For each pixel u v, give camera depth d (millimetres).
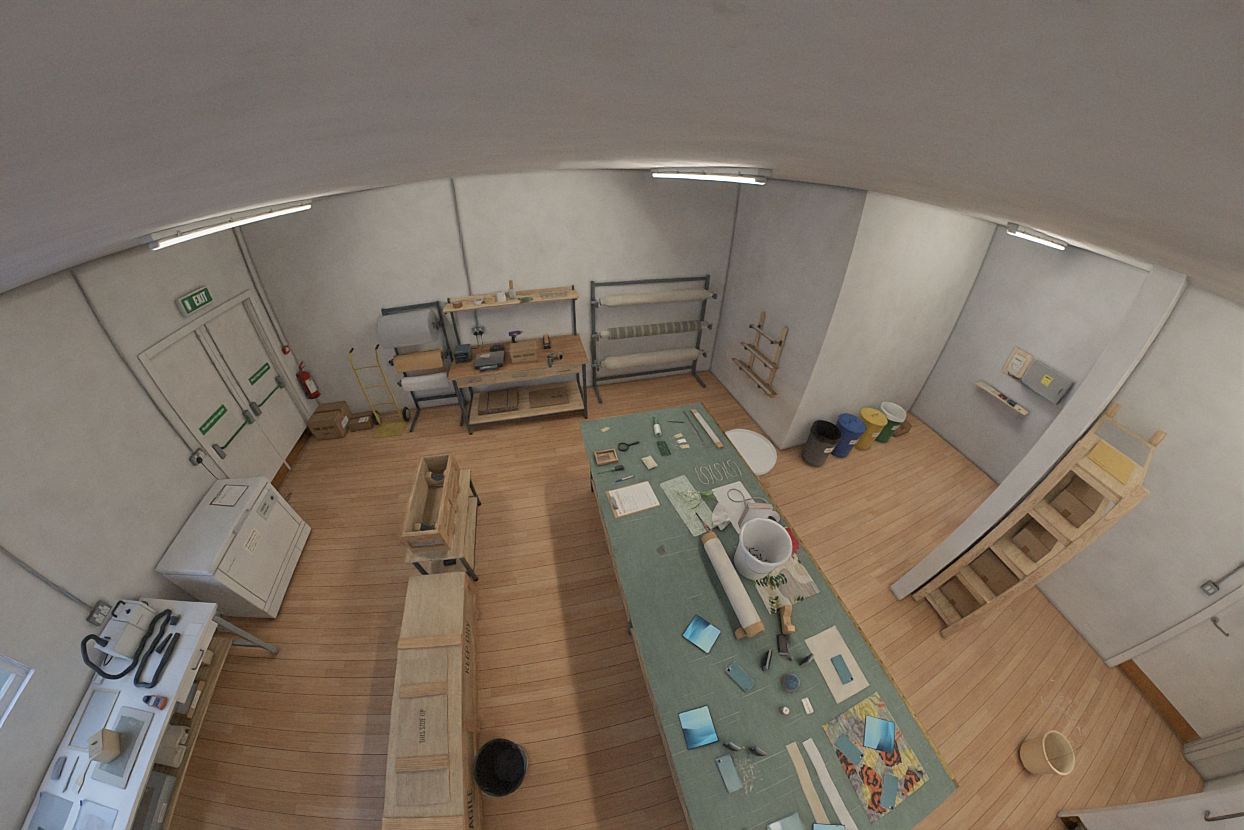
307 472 3291
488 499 3176
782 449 3696
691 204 3722
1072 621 1426
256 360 2949
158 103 88
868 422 3405
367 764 1264
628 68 190
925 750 798
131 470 1375
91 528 1009
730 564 1625
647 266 4048
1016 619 1653
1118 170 115
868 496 3026
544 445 3843
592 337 4375
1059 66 61
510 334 3896
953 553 1675
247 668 1538
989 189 447
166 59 63
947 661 1589
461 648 1710
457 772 1137
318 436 3724
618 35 137
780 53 139
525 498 3203
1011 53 69
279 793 977
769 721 1059
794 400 3375
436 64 156
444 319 3819
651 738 1544
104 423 1225
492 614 2232
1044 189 276
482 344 4116
